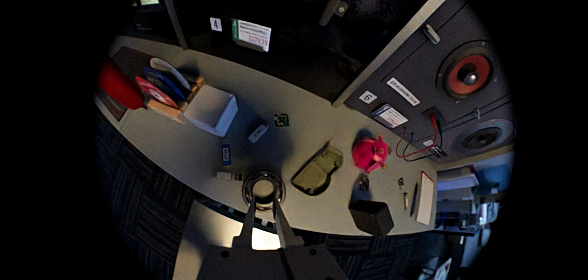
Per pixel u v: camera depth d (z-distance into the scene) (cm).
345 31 17.8
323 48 22.3
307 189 25.6
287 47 24.1
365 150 28.8
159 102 18.2
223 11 17.5
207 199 31.5
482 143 19.7
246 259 6.0
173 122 21.3
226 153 22.9
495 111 11.5
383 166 26.6
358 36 17.8
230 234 25.5
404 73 20.1
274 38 22.7
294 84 34.1
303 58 25.8
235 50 27.3
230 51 27.8
